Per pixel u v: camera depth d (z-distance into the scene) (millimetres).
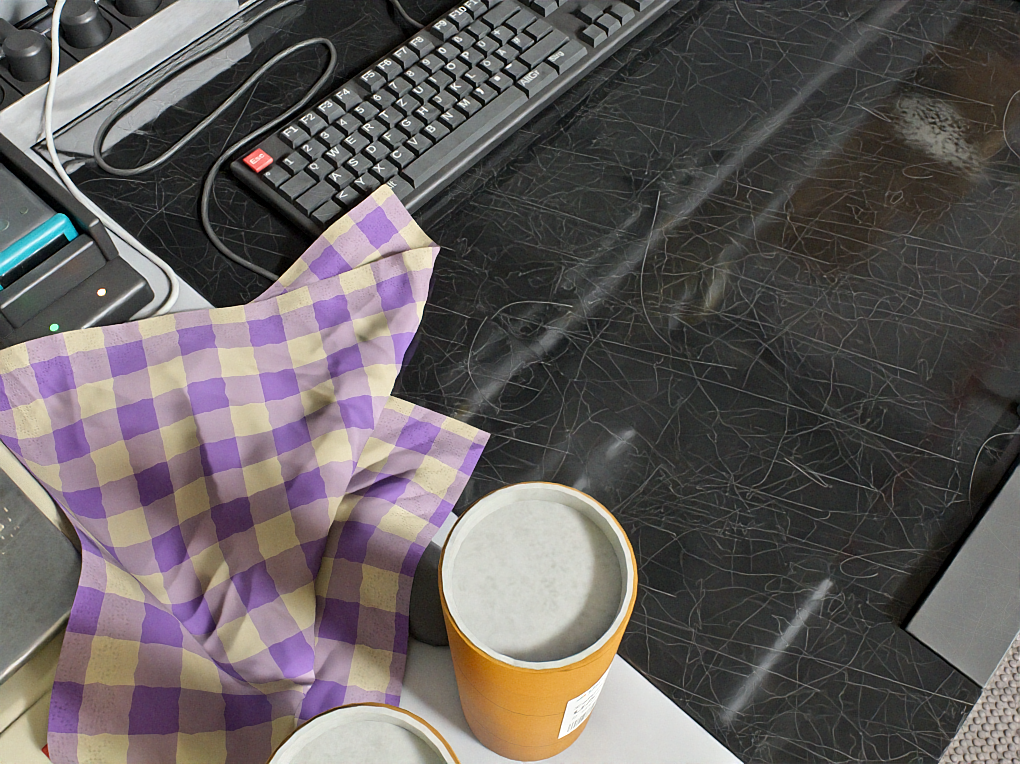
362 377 661
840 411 685
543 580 391
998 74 857
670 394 692
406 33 863
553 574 392
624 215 774
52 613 512
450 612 374
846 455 668
